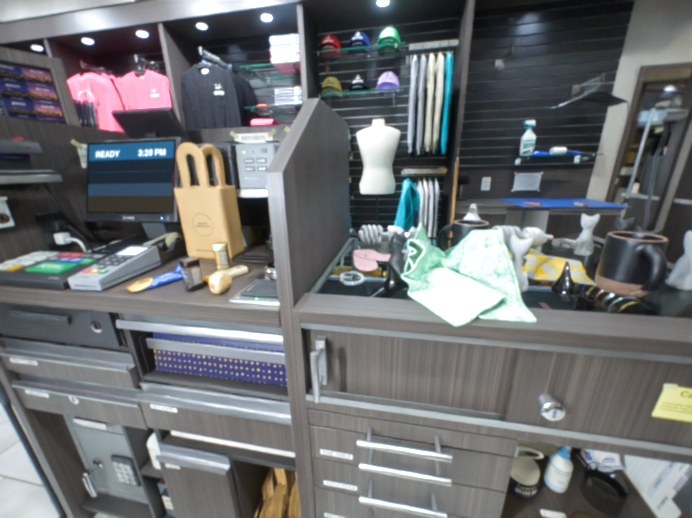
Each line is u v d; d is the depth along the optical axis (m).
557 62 2.249
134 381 0.692
